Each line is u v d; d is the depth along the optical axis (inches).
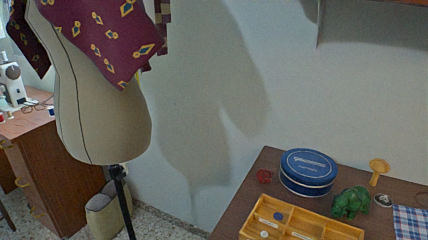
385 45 25.96
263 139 38.23
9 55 65.96
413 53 24.90
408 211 25.01
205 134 43.30
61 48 21.49
